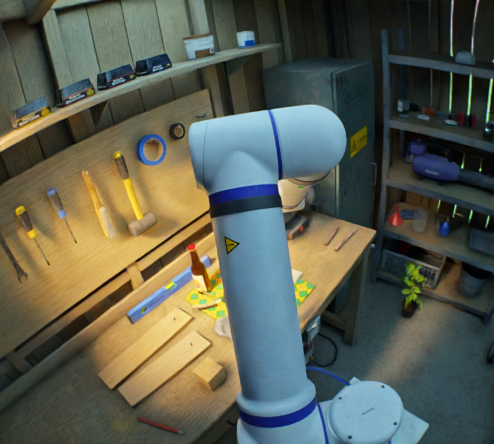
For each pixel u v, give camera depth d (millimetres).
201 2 1134
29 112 704
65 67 846
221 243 567
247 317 544
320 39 1904
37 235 926
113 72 857
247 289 543
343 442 506
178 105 1215
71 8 815
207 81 1317
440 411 1430
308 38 1806
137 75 968
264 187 556
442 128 1533
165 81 1201
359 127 1599
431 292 2065
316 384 1801
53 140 939
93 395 970
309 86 1391
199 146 548
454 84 1654
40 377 1013
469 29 1401
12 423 858
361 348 1953
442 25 1495
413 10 1563
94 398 959
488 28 1333
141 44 1065
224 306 1270
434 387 1572
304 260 1429
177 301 1330
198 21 1163
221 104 1395
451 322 1929
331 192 1626
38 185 889
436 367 1683
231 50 1237
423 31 1602
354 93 1453
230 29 1352
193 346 1106
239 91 1518
